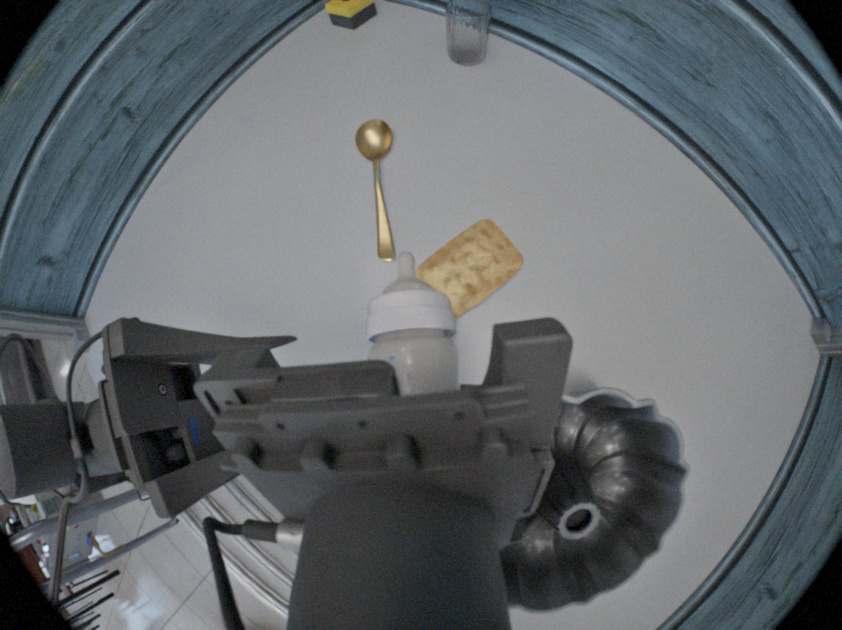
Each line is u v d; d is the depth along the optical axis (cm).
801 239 23.7
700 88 23.5
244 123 42.0
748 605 13.5
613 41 27.6
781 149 18.9
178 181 42.1
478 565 5.2
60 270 32.1
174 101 36.5
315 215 38.1
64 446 8.8
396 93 39.6
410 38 41.3
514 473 6.4
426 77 39.6
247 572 31.9
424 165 37.5
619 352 32.5
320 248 37.4
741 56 15.1
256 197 39.5
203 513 34.4
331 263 37.0
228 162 41.1
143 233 41.7
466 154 37.2
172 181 42.4
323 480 6.3
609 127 36.1
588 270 34.0
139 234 41.9
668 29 20.1
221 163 41.3
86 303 41.3
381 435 6.3
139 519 106.8
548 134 36.7
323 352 35.7
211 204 40.4
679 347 31.6
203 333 15.7
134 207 42.6
